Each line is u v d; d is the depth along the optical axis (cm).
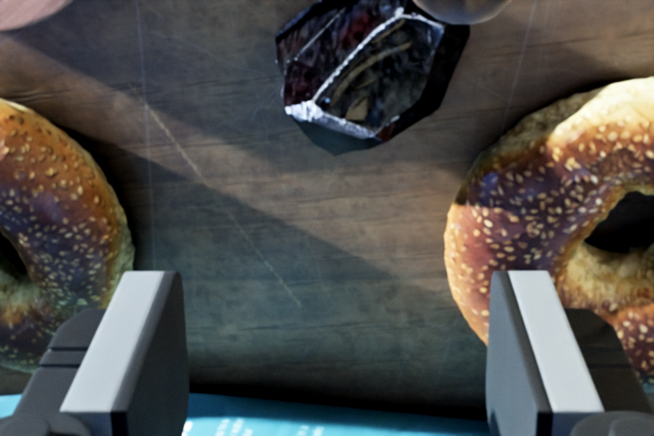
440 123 30.9
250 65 31.3
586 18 28.2
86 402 11.0
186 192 34.4
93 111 33.5
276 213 34.1
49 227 32.8
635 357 30.2
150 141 33.6
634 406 11.6
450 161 31.6
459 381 36.3
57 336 13.2
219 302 36.8
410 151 31.7
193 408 38.2
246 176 33.5
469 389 36.4
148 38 31.5
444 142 31.2
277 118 32.1
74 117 33.8
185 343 14.6
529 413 11.2
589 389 11.1
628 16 27.9
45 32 32.2
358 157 32.2
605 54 28.6
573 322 13.4
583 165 27.9
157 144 33.6
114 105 33.2
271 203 33.9
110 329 12.4
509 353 12.6
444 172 31.8
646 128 27.3
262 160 33.1
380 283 34.7
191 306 37.2
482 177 29.2
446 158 31.5
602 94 28.3
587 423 10.4
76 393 11.1
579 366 11.6
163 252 36.1
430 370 36.3
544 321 12.5
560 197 28.3
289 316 36.4
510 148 28.8
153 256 36.3
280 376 38.1
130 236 35.1
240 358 38.1
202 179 34.0
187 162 33.8
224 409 37.8
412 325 35.4
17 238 33.4
